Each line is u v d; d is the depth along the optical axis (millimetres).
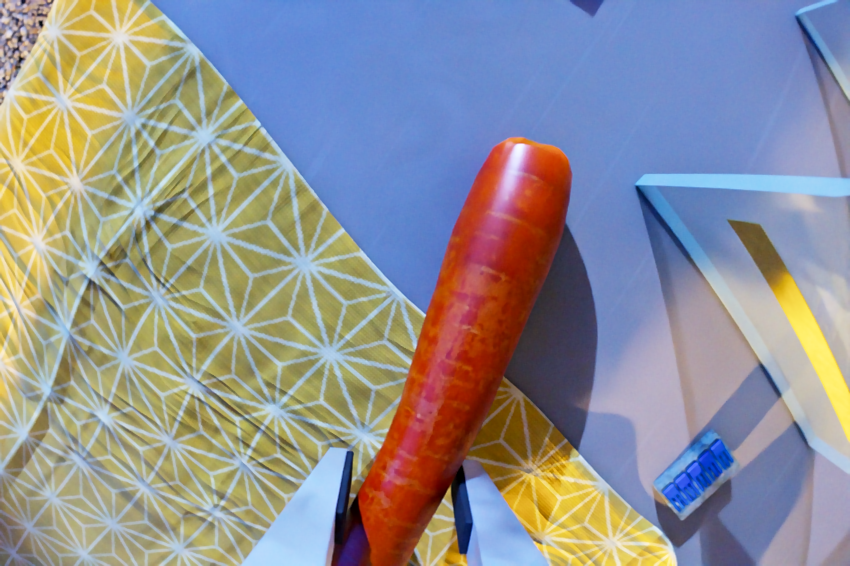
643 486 188
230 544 185
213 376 171
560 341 175
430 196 164
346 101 157
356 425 176
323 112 157
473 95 158
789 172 166
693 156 164
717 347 178
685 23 155
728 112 161
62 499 180
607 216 167
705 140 163
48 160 153
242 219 162
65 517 181
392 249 167
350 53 154
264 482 180
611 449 184
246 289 166
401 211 164
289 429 176
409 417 140
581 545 190
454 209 165
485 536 122
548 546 190
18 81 145
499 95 159
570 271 170
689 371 179
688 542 195
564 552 191
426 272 168
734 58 157
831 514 200
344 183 162
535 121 160
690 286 173
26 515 181
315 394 174
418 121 159
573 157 163
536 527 188
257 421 175
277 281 166
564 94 159
